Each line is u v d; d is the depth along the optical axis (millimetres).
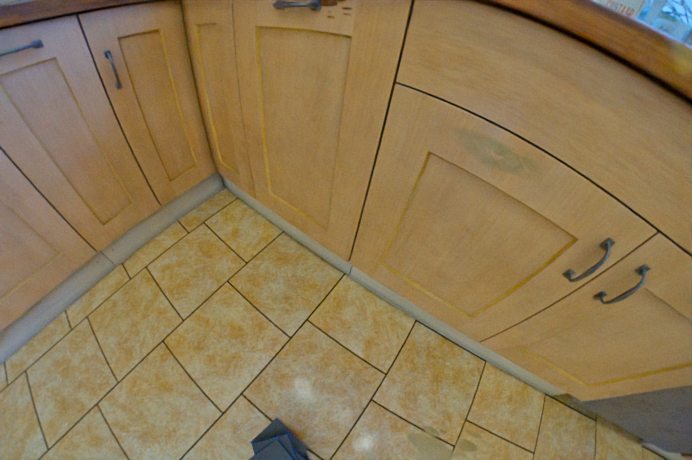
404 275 635
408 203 479
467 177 371
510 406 578
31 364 401
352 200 570
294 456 404
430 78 304
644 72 132
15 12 181
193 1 443
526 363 523
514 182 316
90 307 603
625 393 333
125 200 656
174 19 482
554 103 219
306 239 916
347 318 780
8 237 331
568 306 353
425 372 669
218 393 547
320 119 485
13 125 271
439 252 509
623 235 229
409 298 675
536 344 470
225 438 464
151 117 610
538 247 349
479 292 501
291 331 723
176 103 663
